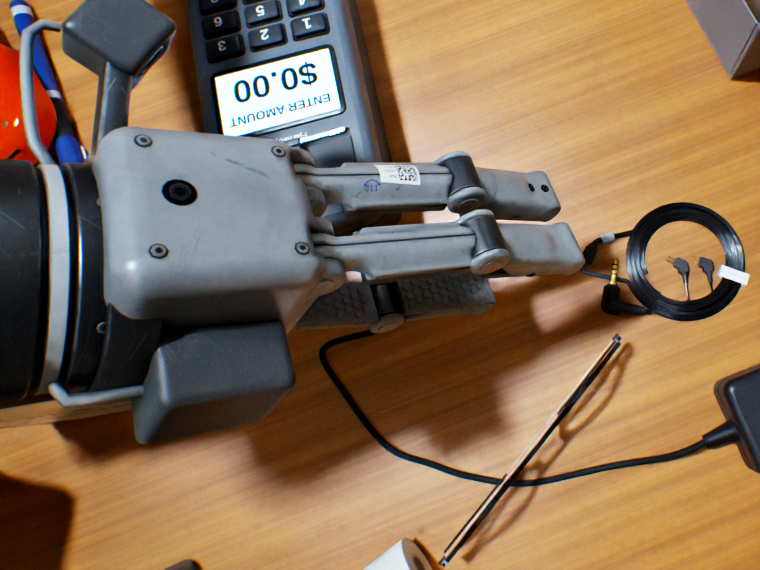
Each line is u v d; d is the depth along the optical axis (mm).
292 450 359
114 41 210
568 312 371
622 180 388
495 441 356
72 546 352
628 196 386
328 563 344
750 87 399
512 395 361
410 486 352
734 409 327
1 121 380
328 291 204
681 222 381
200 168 184
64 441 365
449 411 360
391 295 287
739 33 363
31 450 365
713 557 337
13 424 317
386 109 406
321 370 369
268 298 187
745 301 368
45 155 194
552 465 351
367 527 348
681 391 358
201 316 182
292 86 357
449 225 234
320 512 350
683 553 338
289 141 342
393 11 423
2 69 390
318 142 352
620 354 364
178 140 185
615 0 418
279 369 192
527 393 361
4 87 385
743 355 361
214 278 171
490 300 311
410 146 399
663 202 384
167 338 179
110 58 210
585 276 375
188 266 167
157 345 176
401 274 216
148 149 178
